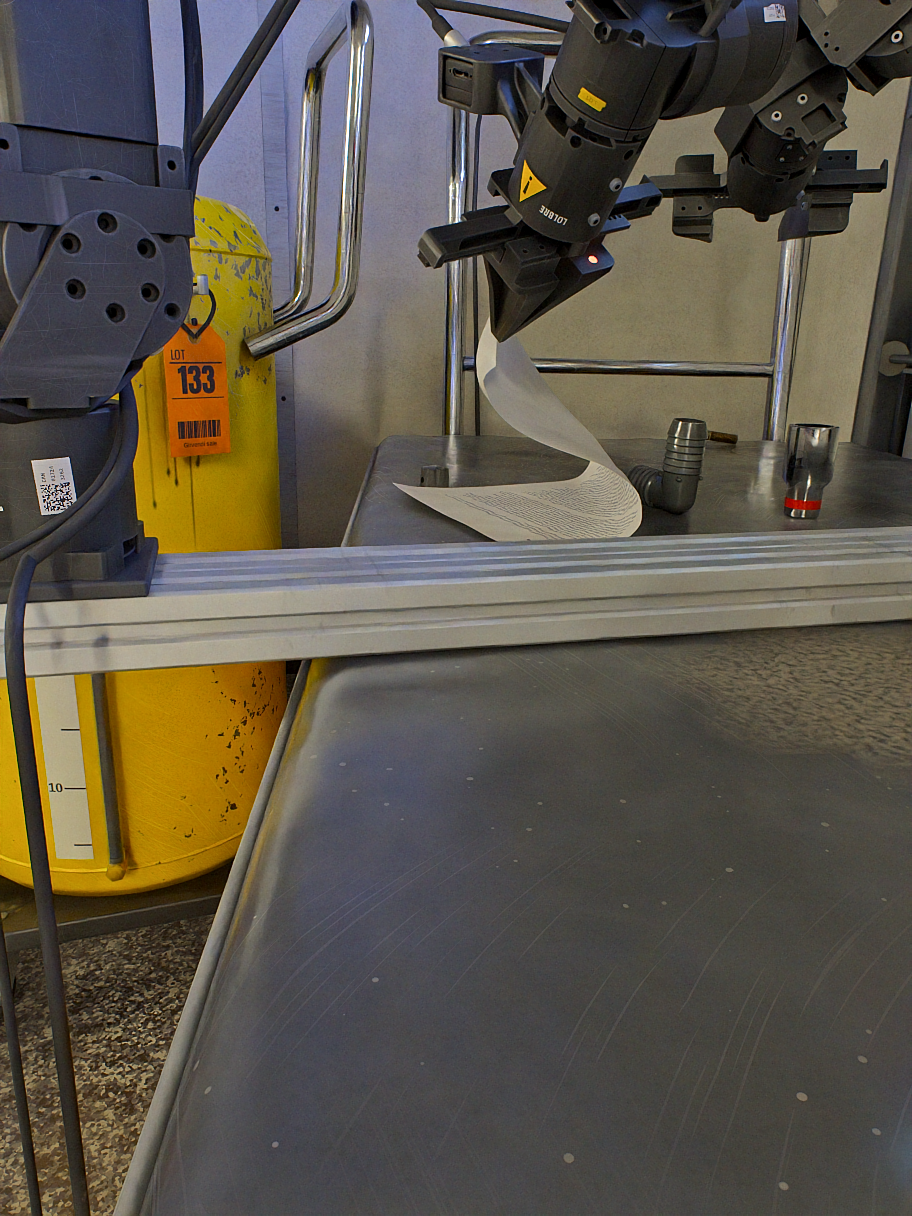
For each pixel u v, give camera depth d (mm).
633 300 1575
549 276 504
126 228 293
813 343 1565
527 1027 174
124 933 996
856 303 1429
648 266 1560
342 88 1435
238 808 908
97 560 318
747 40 423
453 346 1078
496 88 482
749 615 394
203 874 908
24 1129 315
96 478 309
